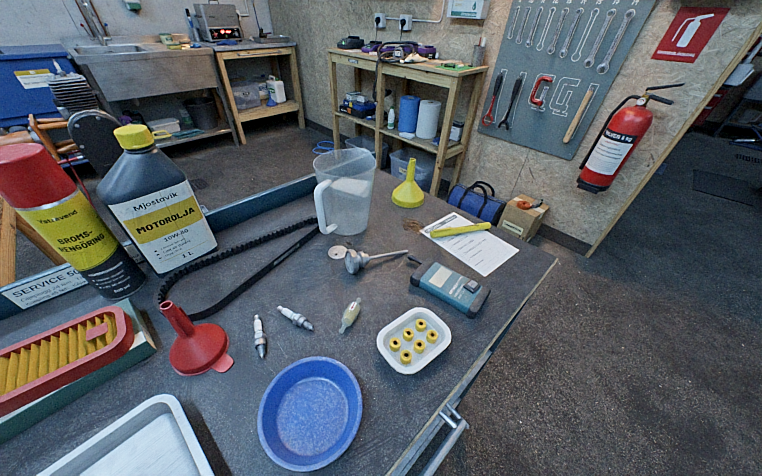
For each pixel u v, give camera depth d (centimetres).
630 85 133.0
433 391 35.7
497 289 48.7
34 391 30.5
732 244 195.8
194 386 35.4
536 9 144.4
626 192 152.0
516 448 102.4
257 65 327.9
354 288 48.1
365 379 36.6
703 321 146.4
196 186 238.3
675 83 122.7
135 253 50.2
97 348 35.0
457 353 39.6
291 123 365.1
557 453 101.5
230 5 261.8
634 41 125.5
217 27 262.8
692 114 123.0
